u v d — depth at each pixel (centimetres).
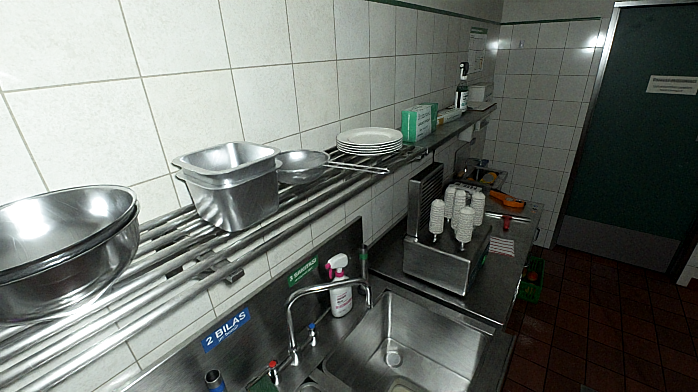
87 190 47.5
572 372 179.7
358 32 105.4
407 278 138.2
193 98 65.8
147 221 61.2
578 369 181.1
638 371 176.8
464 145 236.3
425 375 125.3
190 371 78.1
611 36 210.8
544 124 257.4
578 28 220.7
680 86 203.8
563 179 263.7
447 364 126.2
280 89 84.2
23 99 44.8
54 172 49.8
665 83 208.0
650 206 238.6
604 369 179.8
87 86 50.8
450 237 131.4
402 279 137.8
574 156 252.5
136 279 44.7
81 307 38.0
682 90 203.9
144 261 49.0
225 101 72.0
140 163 60.3
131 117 57.2
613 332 203.0
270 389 91.0
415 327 129.7
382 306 131.4
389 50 123.7
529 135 267.6
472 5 187.8
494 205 197.4
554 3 223.7
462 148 233.1
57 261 31.5
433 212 124.9
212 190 51.6
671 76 204.8
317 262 112.7
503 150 285.6
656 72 208.9
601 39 215.1
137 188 60.8
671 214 232.0
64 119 49.3
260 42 75.8
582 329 207.1
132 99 56.7
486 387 91.5
